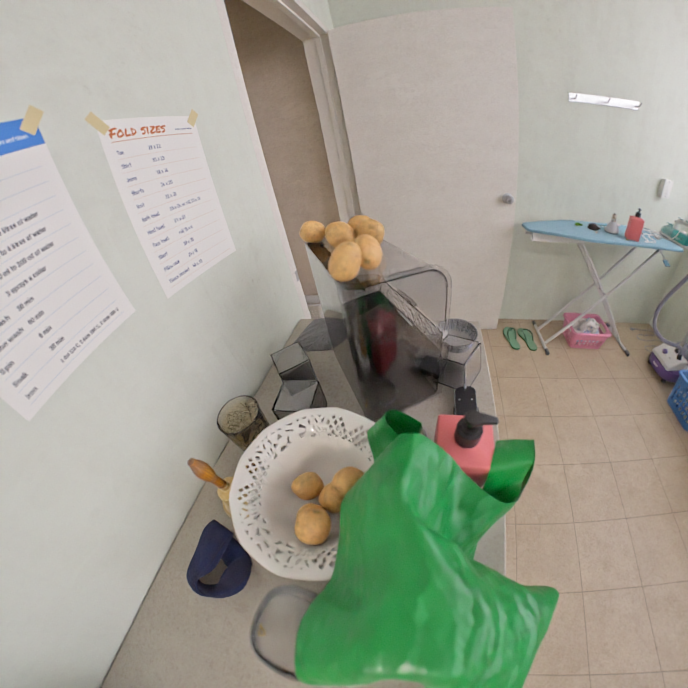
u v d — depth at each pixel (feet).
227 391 1.719
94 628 0.546
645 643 0.977
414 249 5.254
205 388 1.521
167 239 1.202
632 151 2.820
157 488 1.106
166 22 0.791
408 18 2.520
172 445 1.245
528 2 2.013
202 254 1.459
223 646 0.681
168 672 0.551
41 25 0.334
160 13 0.735
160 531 1.064
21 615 0.332
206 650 0.658
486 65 2.742
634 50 1.760
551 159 3.664
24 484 0.504
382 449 1.083
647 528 1.885
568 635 1.434
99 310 0.876
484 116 3.311
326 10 2.832
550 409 4.007
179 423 1.308
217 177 1.494
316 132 4.698
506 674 0.319
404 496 0.683
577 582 1.856
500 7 2.043
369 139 4.037
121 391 0.979
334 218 5.928
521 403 4.301
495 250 4.819
